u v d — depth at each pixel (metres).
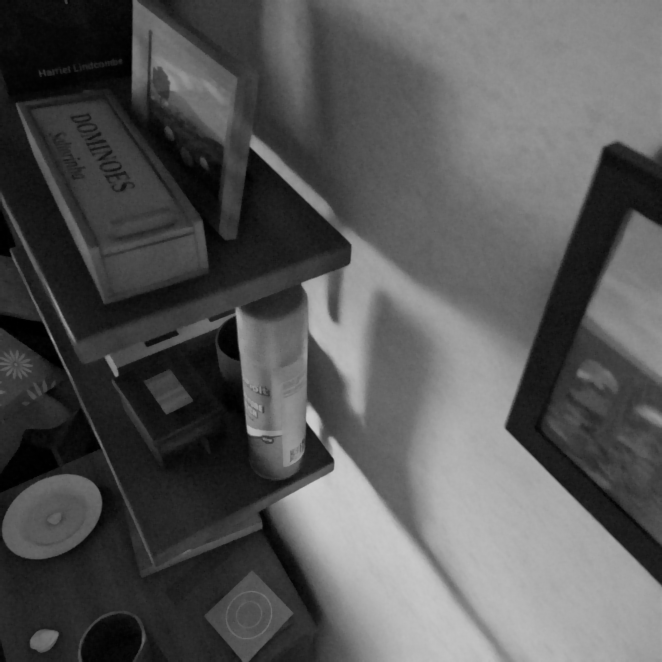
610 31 0.245
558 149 0.284
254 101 0.369
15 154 0.483
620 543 0.328
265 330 0.455
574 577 0.394
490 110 0.310
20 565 0.992
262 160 0.500
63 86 0.566
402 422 0.517
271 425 0.538
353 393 0.581
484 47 0.300
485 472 0.436
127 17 0.560
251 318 0.452
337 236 0.434
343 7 0.381
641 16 0.233
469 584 0.521
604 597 0.376
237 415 0.652
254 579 0.986
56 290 0.378
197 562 1.008
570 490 0.346
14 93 0.548
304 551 0.958
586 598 0.391
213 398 0.602
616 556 0.353
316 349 0.619
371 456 0.599
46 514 1.048
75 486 1.077
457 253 0.373
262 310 0.455
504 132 0.308
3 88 0.557
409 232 0.408
